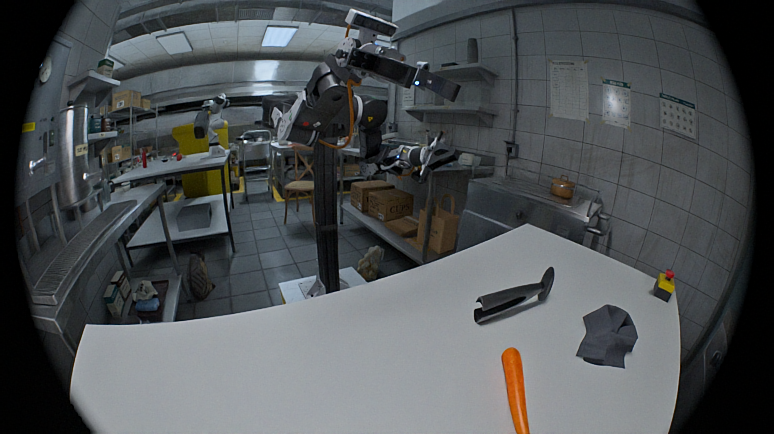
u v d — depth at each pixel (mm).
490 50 1617
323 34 4268
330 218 815
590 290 446
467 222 1417
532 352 310
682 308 488
